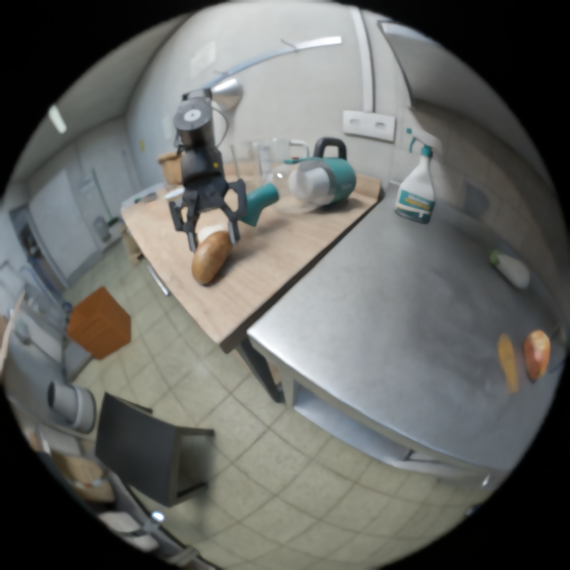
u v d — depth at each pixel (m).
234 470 0.603
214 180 0.236
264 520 0.372
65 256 1.526
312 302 0.207
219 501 0.447
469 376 0.113
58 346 0.866
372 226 0.328
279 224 0.381
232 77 0.395
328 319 0.190
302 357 0.163
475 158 0.182
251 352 0.326
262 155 0.409
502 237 0.232
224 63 0.337
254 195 0.303
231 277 0.273
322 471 0.587
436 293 0.201
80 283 1.834
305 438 0.730
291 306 0.205
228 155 0.822
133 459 0.321
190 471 0.564
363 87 0.253
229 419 0.812
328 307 0.201
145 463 0.327
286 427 0.779
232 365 1.040
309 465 0.620
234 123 0.637
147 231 0.454
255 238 0.346
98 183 1.683
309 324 0.187
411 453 0.437
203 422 0.789
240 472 0.597
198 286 0.265
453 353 0.139
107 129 1.142
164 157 0.727
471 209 0.290
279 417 0.820
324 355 0.163
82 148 0.949
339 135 0.447
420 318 0.178
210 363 1.049
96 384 0.830
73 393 0.549
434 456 0.082
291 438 0.735
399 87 0.186
